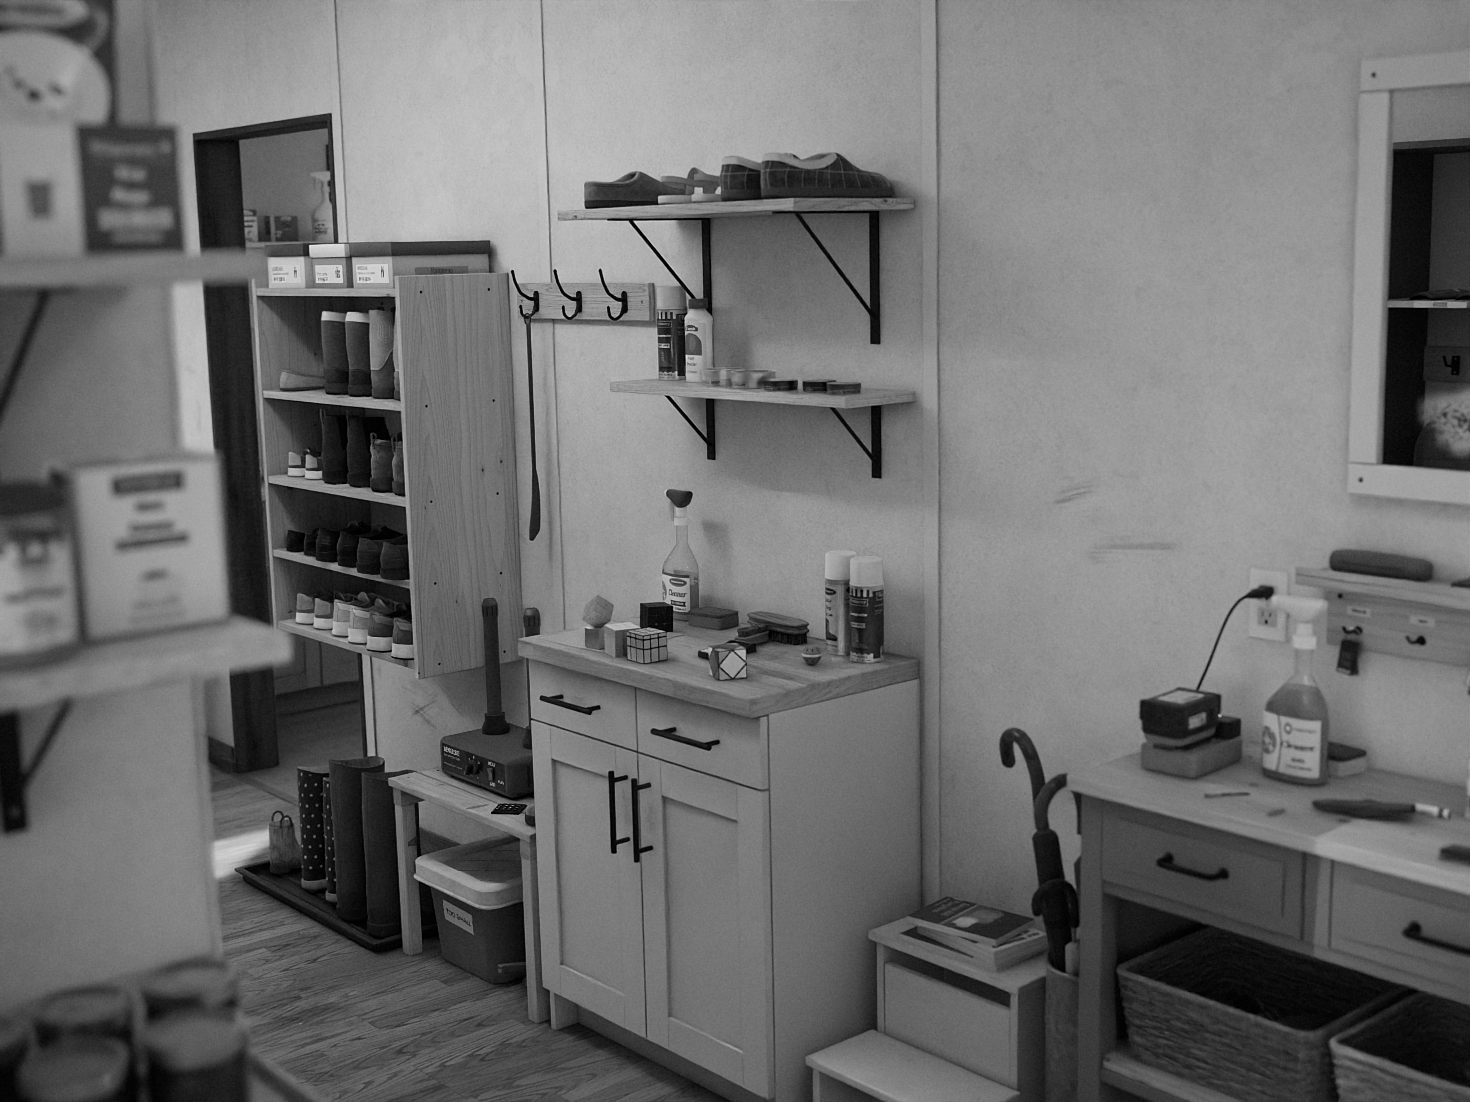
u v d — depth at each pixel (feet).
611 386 12.717
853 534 11.952
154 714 5.738
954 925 10.860
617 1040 12.795
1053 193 10.356
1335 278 9.080
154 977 5.346
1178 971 9.650
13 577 4.618
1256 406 9.519
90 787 5.627
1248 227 9.421
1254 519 9.614
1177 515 9.985
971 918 10.967
